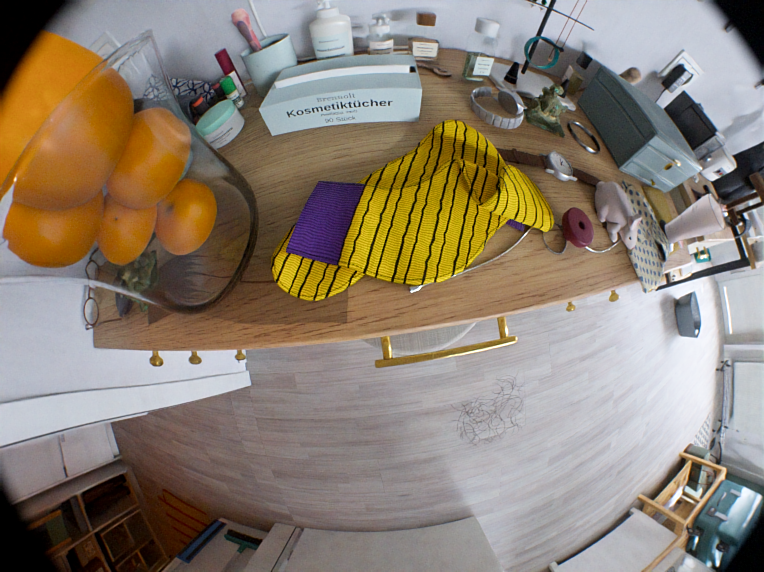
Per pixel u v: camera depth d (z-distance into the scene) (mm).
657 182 212
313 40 180
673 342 874
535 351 914
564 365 899
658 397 808
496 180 195
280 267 194
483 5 157
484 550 481
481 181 195
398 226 201
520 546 678
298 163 222
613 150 225
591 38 142
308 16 175
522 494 781
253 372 906
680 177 163
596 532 608
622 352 894
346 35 181
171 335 193
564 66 246
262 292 200
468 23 207
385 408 886
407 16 203
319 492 809
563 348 913
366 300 199
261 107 183
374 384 902
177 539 588
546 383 888
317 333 194
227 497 765
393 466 840
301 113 206
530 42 159
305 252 196
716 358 782
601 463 768
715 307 897
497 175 206
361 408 886
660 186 219
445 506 792
